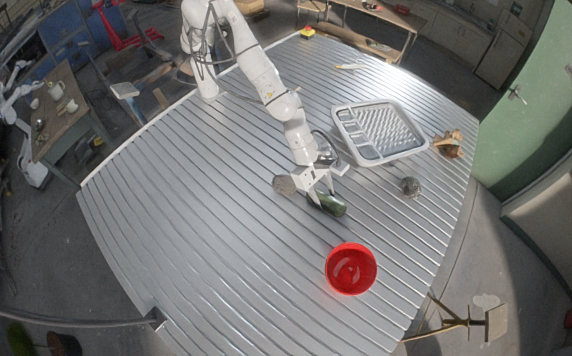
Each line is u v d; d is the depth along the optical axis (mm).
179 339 500
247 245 666
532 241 1352
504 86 2808
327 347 518
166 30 3377
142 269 601
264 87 492
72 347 817
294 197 753
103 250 617
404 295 581
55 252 1321
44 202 1564
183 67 2223
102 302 1193
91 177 770
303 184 610
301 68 1139
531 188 1277
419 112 999
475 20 2531
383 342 509
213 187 765
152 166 817
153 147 851
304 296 590
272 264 637
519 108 1110
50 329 895
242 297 593
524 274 1275
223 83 1064
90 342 981
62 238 1405
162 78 2532
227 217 710
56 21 1860
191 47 443
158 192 747
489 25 2373
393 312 556
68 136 1134
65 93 1246
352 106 899
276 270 629
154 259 633
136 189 749
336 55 1229
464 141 917
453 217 715
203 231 682
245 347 506
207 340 508
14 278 1002
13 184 1623
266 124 919
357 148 786
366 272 585
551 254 1161
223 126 927
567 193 843
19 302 874
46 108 1170
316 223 707
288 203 741
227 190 760
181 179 777
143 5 4652
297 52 1230
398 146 822
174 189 755
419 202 748
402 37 3358
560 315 803
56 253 1319
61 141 1095
